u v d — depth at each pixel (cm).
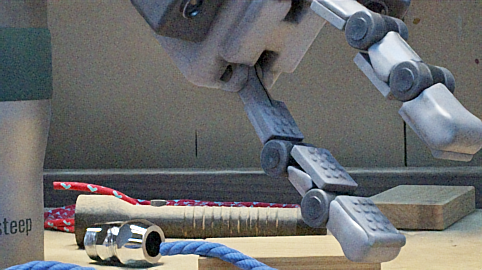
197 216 72.1
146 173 93.8
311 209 36.7
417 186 86.2
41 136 63.2
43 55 62.7
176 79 96.6
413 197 79.1
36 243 63.4
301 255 60.2
